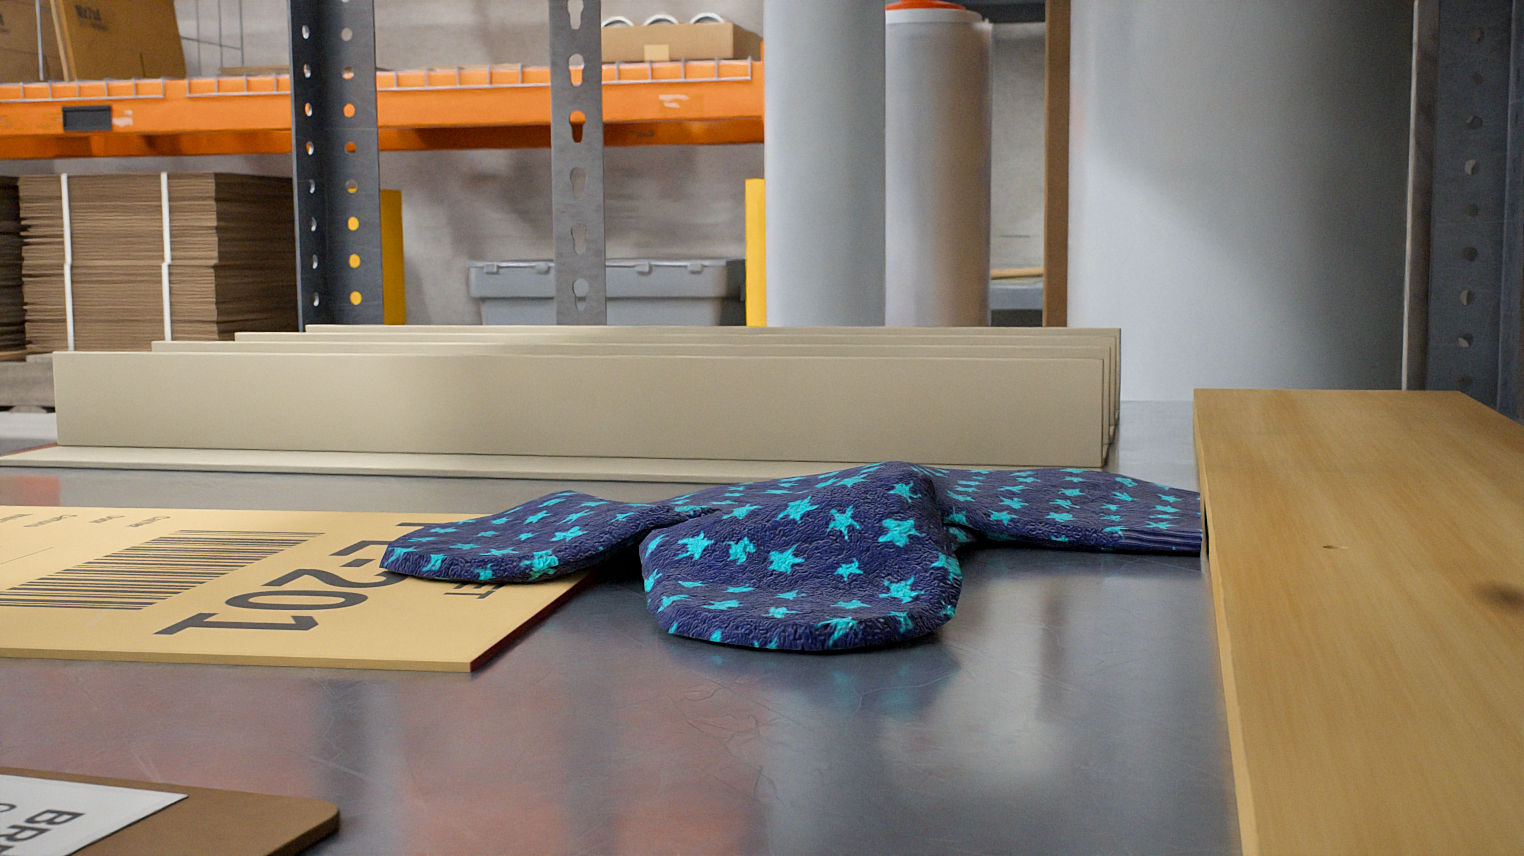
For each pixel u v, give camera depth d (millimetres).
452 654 420
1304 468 638
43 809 304
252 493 710
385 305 3620
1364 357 1172
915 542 464
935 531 469
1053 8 1535
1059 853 288
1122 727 361
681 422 773
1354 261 1159
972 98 1730
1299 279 1148
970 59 1723
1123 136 1185
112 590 501
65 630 449
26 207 3750
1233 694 337
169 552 562
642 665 417
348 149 4357
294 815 301
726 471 734
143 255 3705
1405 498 564
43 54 3939
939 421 747
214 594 494
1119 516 578
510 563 502
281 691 396
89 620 461
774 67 1261
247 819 299
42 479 758
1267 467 642
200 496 703
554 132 1193
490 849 292
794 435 762
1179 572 527
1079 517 574
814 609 440
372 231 1186
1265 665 347
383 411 806
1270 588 423
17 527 614
